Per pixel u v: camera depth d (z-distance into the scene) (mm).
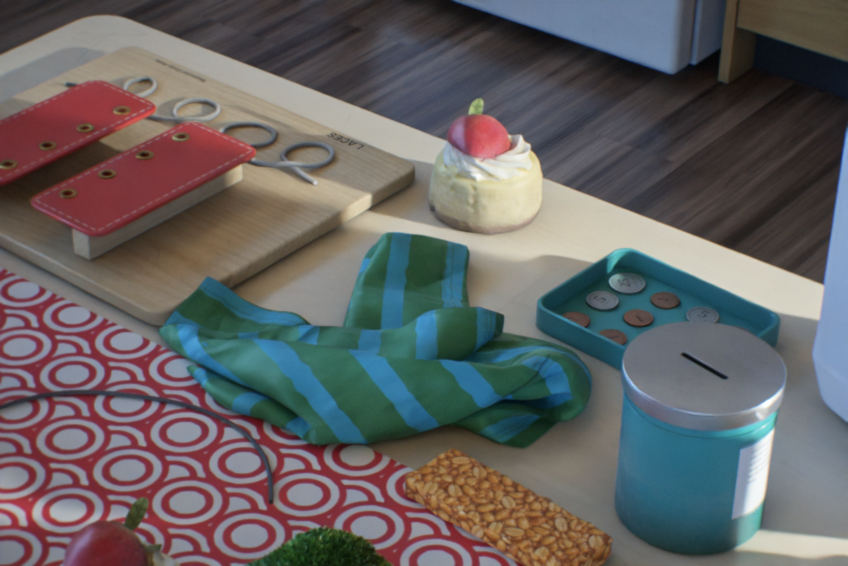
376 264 1323
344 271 1357
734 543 1120
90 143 1419
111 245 1347
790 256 2789
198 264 1336
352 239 1392
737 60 3221
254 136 1485
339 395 1189
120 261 1338
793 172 2987
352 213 1408
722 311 1317
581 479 1173
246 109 1520
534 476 1175
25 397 1222
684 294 1334
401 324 1284
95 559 1007
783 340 1297
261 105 1526
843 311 1180
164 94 1538
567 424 1218
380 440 1192
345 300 1328
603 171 2979
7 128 1430
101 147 1467
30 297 1319
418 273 1329
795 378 1262
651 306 1321
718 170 2988
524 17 3285
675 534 1111
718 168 2993
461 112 3127
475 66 3260
